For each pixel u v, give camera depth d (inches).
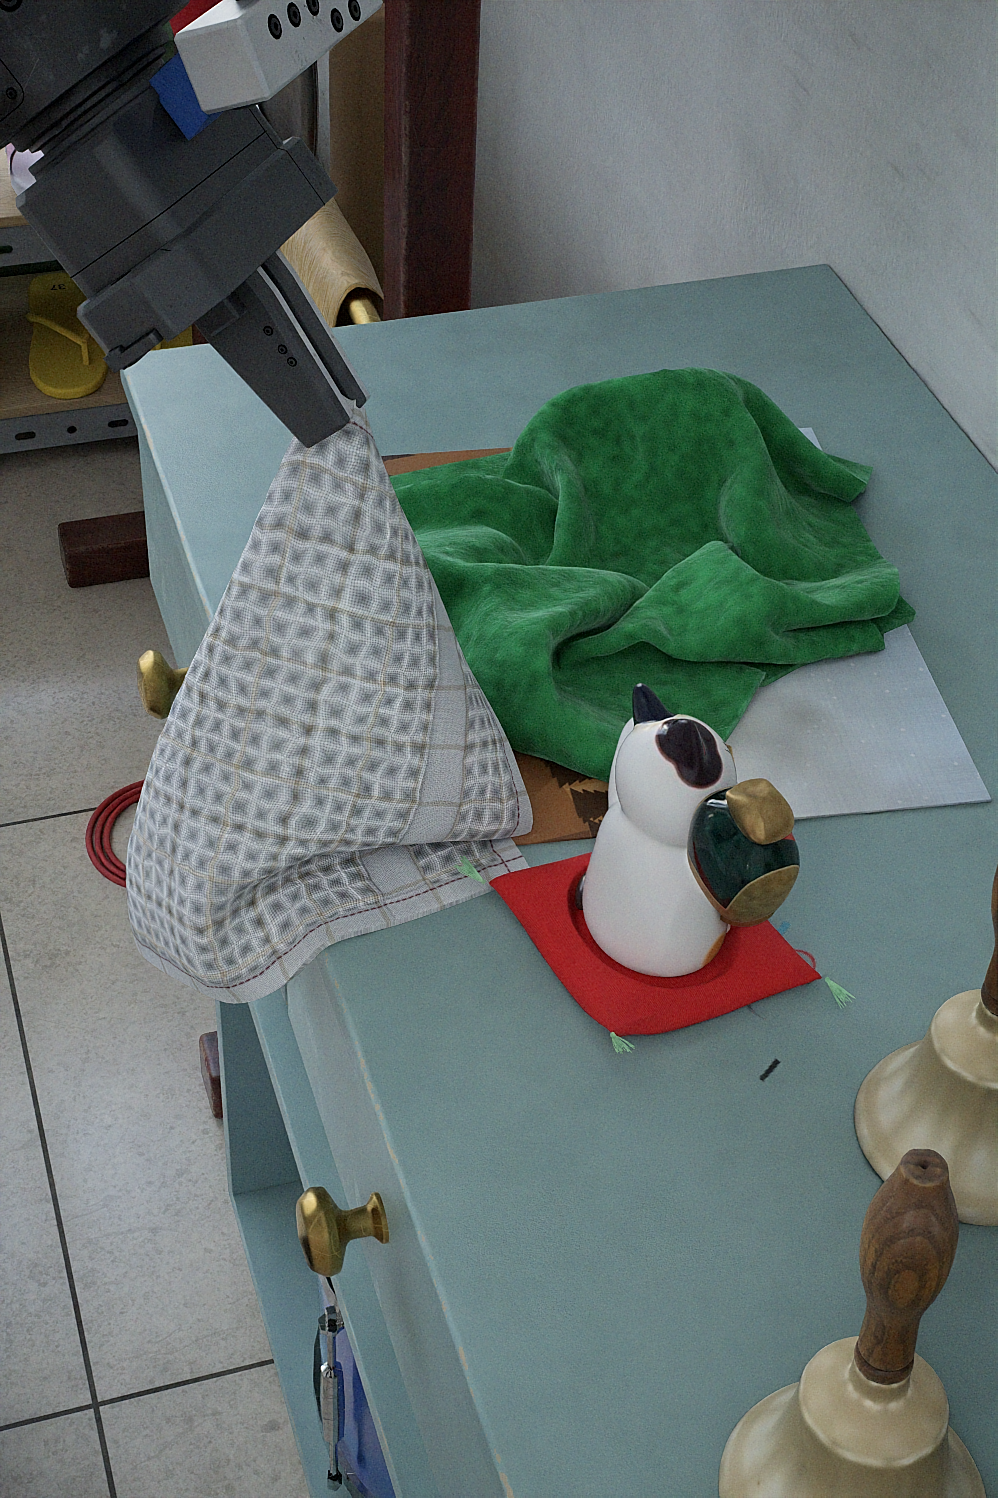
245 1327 63.85
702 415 41.22
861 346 47.31
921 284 45.90
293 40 26.89
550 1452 27.72
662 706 32.01
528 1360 28.68
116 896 76.28
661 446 41.32
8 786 80.12
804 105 49.81
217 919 33.87
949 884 35.41
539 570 38.55
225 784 33.04
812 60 49.03
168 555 45.28
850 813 36.47
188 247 27.96
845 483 41.96
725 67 53.69
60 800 79.69
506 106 71.01
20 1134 68.63
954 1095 30.09
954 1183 30.46
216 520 41.83
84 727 82.63
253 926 34.34
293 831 33.10
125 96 28.17
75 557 87.62
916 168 45.25
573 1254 29.91
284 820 33.00
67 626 86.97
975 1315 29.46
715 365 46.53
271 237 29.29
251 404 44.77
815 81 49.06
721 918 32.90
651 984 33.24
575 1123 31.56
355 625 31.94
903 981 33.82
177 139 28.66
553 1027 32.87
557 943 33.52
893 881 35.41
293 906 34.48
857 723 38.11
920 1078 30.63
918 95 44.65
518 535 40.73
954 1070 29.92
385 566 31.78
